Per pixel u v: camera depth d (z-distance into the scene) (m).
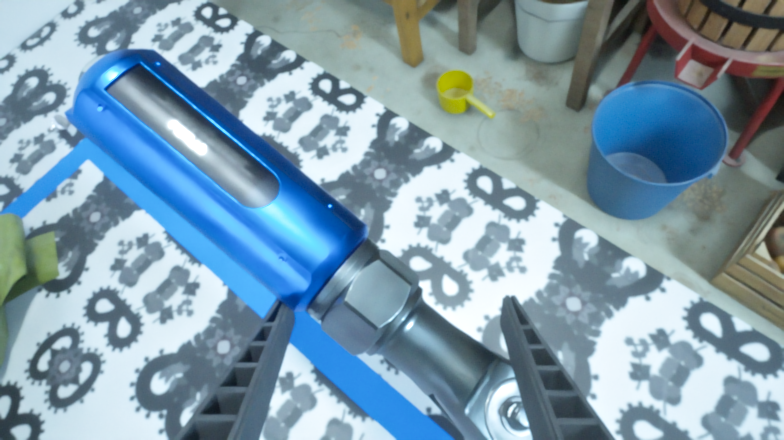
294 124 0.514
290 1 1.862
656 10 1.091
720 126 1.109
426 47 1.667
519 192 0.444
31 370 0.438
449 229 0.438
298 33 1.784
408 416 0.376
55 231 0.499
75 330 0.449
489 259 0.421
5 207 0.522
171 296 0.449
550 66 1.559
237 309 0.435
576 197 1.357
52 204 0.515
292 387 0.399
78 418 0.413
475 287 0.412
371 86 1.628
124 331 0.441
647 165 1.361
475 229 0.434
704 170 1.115
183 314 0.440
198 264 0.459
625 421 0.354
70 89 0.585
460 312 0.405
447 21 1.704
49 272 0.476
